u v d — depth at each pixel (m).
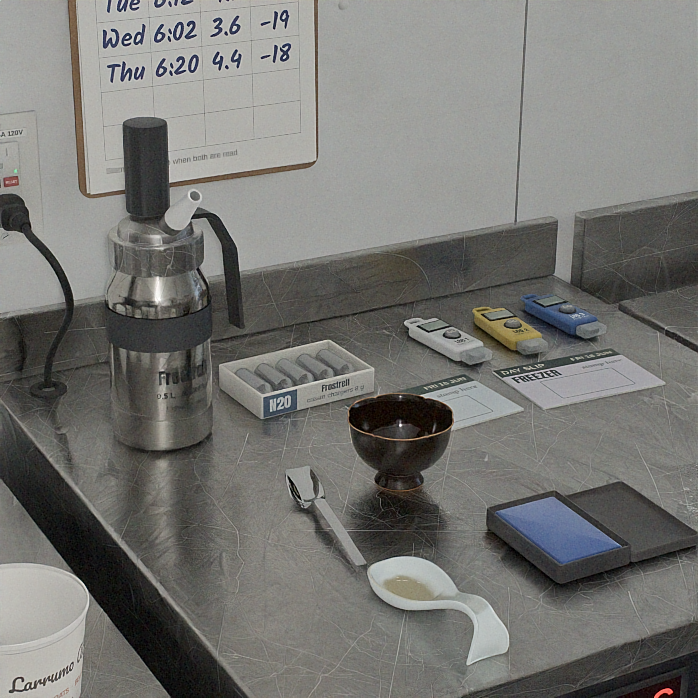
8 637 1.083
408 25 1.579
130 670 1.115
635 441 1.388
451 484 1.316
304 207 1.594
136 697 1.087
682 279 1.817
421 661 1.092
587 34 1.682
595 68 1.701
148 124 1.297
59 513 1.364
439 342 1.546
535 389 1.475
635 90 1.735
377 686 1.066
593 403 1.455
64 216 1.479
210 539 1.234
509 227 1.694
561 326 1.600
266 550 1.220
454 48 1.612
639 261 1.779
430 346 1.559
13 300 1.484
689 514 1.275
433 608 1.118
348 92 1.573
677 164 1.797
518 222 1.707
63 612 1.070
